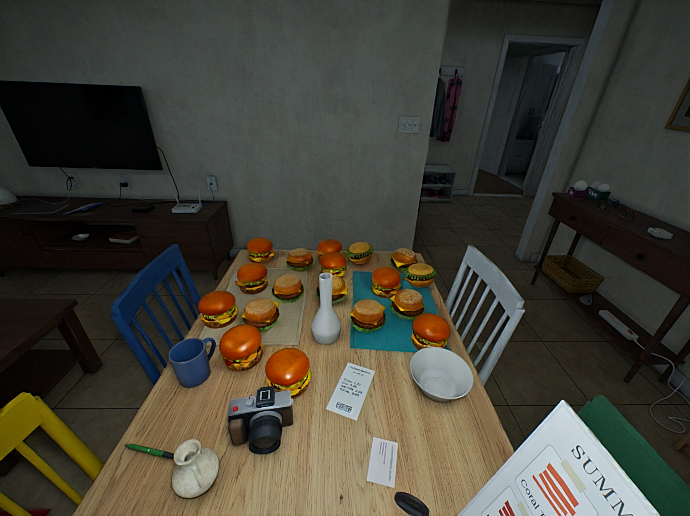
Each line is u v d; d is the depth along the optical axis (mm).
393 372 813
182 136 2277
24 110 2057
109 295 2230
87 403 1484
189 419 678
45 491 1164
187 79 2098
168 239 2213
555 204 2233
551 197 2617
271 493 561
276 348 872
